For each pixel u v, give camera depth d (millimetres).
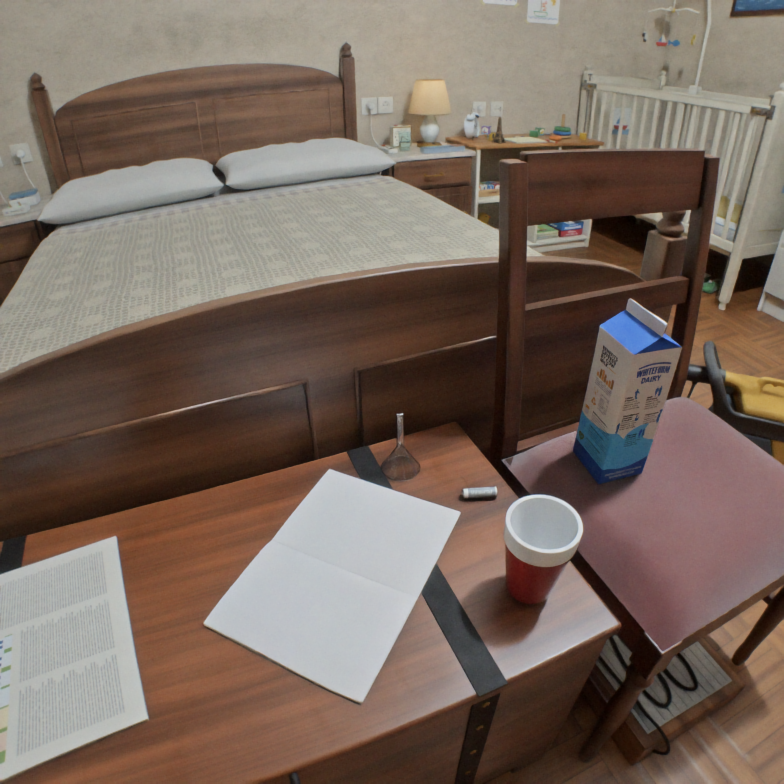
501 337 797
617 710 702
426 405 909
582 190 733
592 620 580
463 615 593
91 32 1847
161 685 518
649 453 831
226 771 448
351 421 864
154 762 451
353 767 521
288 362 762
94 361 644
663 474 792
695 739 854
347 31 2233
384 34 2299
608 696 746
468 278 805
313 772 491
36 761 440
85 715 480
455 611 598
